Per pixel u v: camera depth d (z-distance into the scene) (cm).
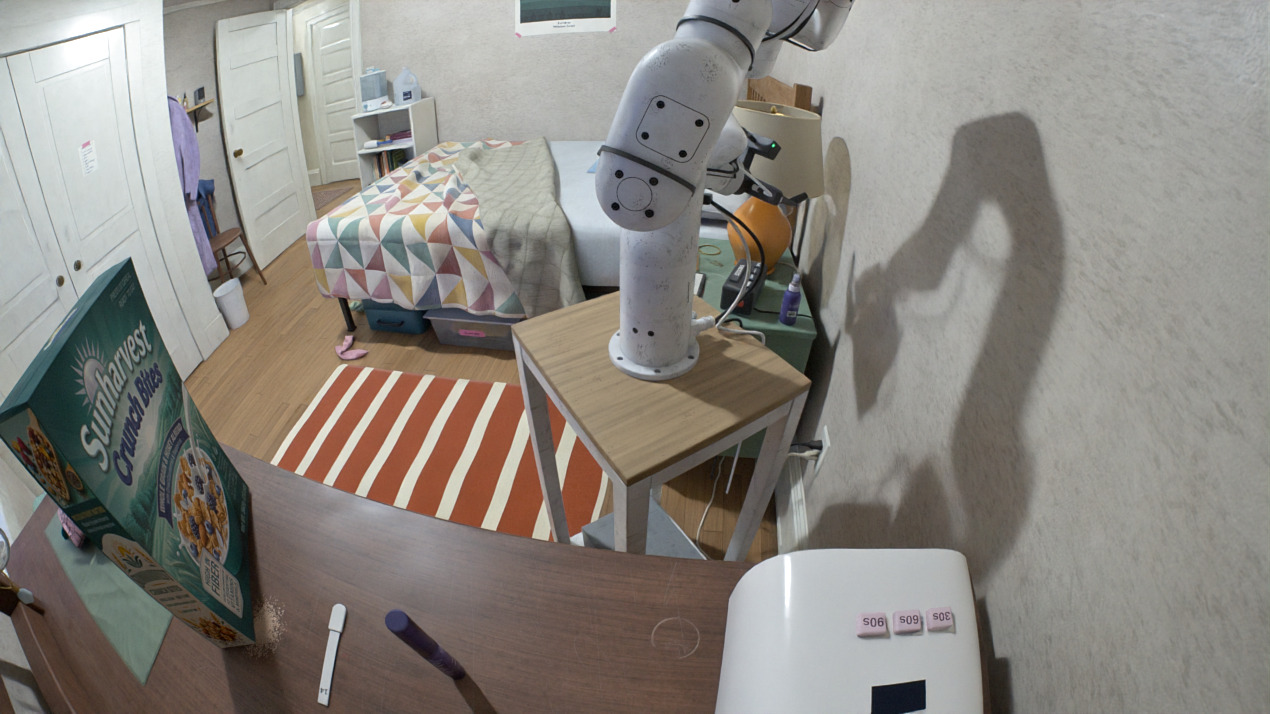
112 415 15.6
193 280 169.6
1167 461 14.3
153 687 14.9
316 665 25.4
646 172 40.8
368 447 149.7
